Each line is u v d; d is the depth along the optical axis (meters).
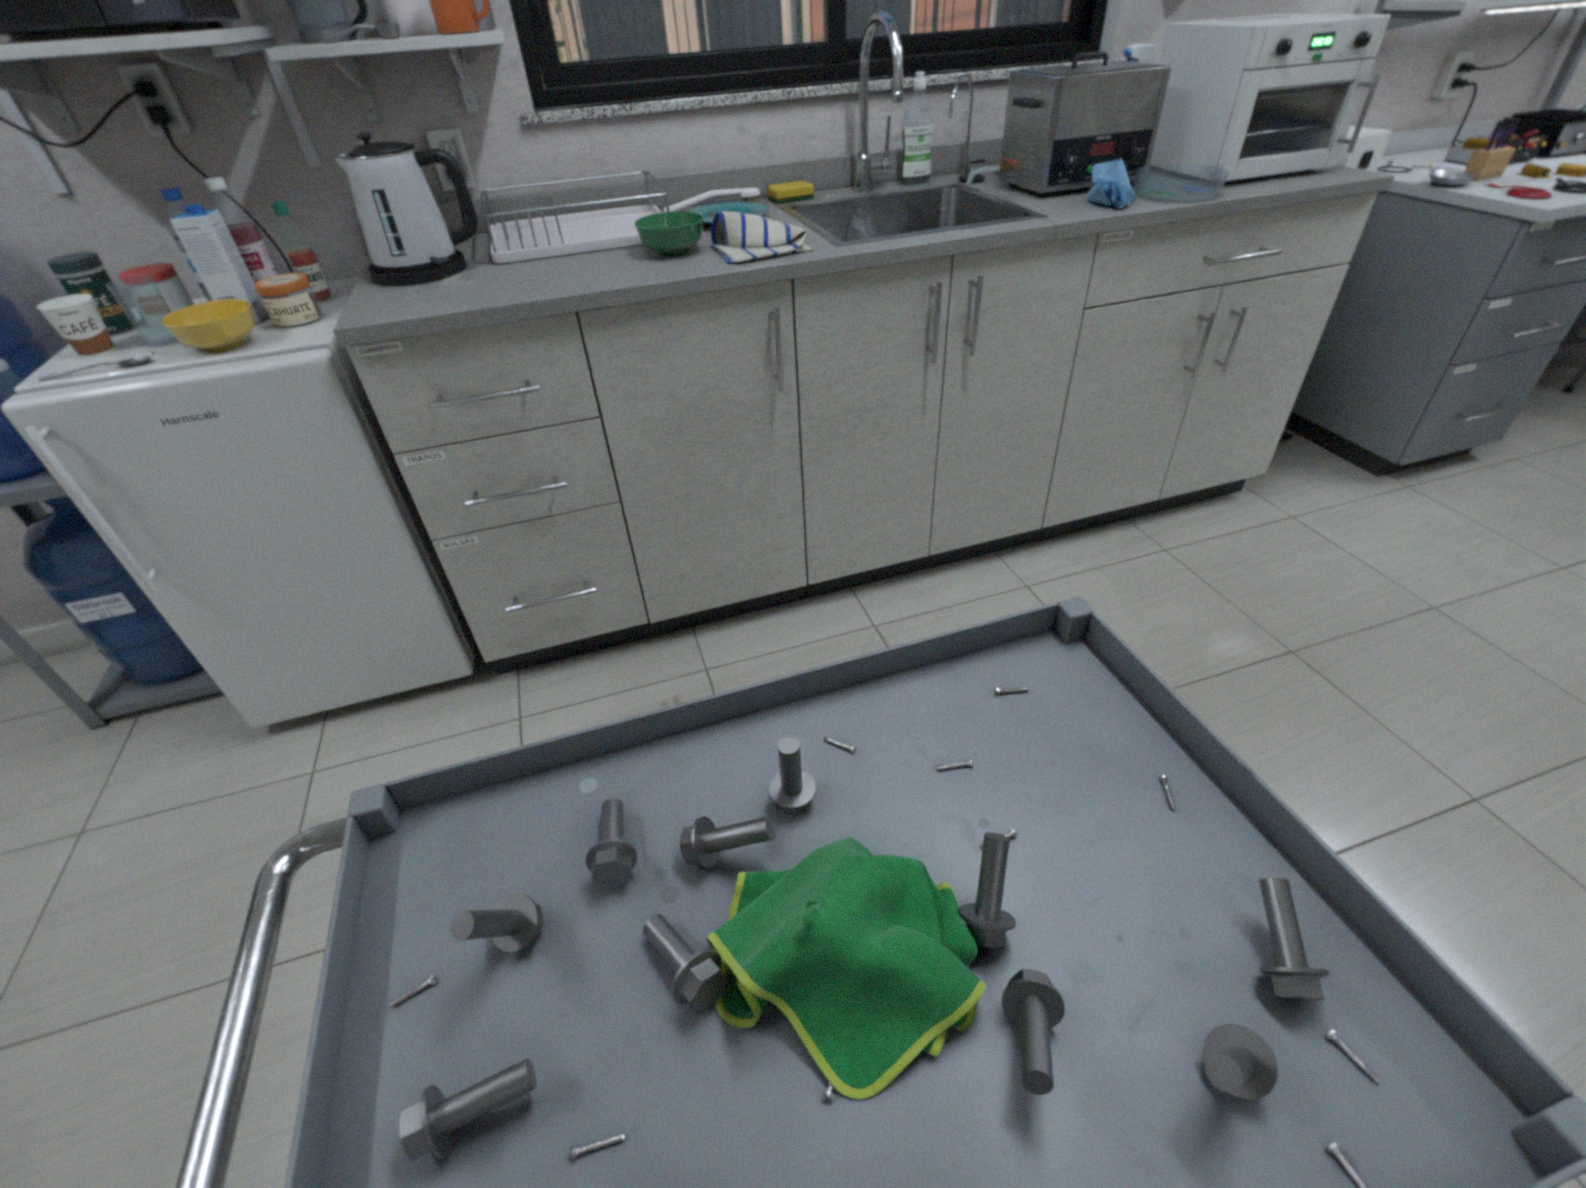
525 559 1.647
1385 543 2.117
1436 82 2.312
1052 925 0.483
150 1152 1.117
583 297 1.339
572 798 0.578
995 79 1.897
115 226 1.549
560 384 1.443
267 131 1.535
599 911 0.505
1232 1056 0.369
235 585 1.504
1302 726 1.630
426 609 1.673
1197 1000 0.443
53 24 1.111
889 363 1.637
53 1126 1.150
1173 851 0.519
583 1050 0.439
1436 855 1.383
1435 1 1.928
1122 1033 0.432
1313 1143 0.387
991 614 1.965
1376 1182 0.374
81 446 1.276
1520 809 1.448
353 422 1.392
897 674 0.664
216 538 1.438
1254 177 1.783
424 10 1.420
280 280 1.405
